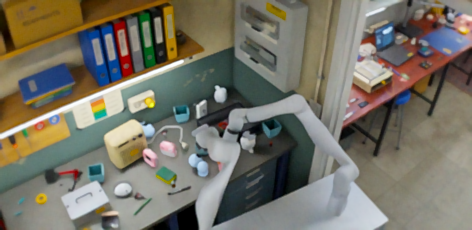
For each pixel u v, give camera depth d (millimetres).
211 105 2749
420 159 3538
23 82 1806
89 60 1895
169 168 2315
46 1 1505
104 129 2381
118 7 1787
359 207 2117
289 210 2106
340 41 1838
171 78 2494
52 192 2147
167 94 2546
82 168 2294
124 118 2433
